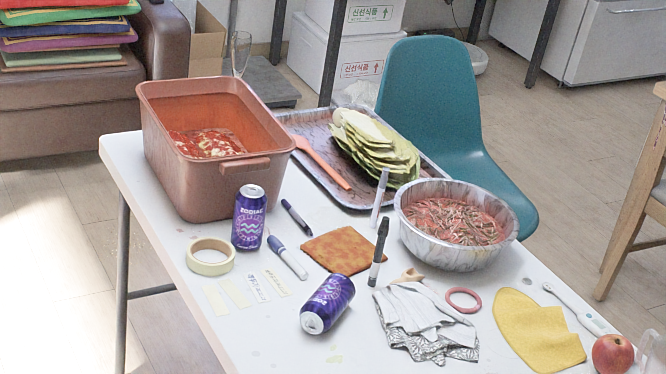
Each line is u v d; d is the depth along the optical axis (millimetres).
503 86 4310
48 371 2274
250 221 1572
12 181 2980
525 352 1488
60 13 2691
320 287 1473
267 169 1622
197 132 1882
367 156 1917
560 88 4395
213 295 1494
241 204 1557
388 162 1901
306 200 1796
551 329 1541
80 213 2882
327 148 1989
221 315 1455
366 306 1532
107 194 2999
